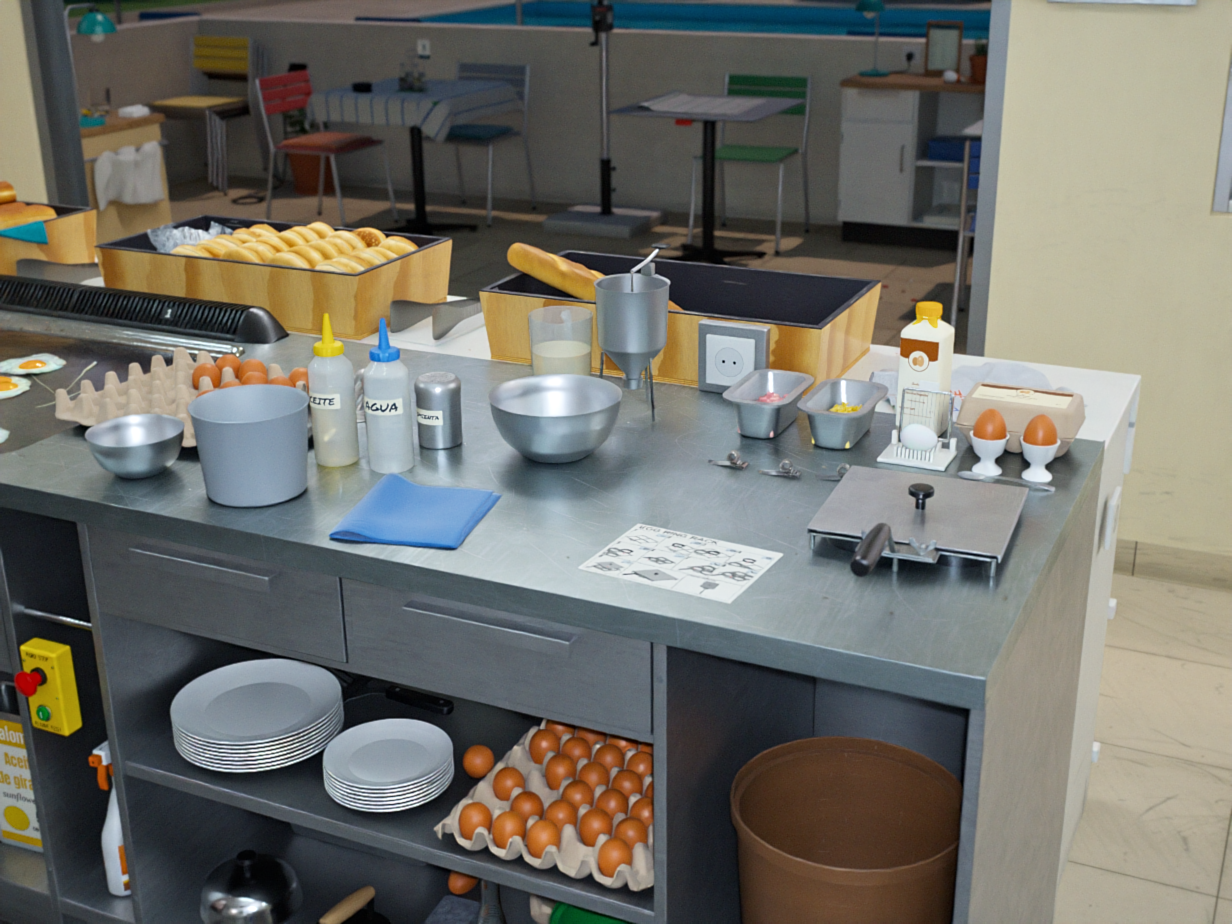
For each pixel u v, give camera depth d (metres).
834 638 1.723
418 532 2.001
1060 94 3.655
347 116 7.447
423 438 2.316
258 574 2.048
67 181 5.255
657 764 1.886
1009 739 1.857
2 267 3.303
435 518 2.045
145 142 5.724
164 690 2.401
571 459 2.243
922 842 2.121
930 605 1.798
